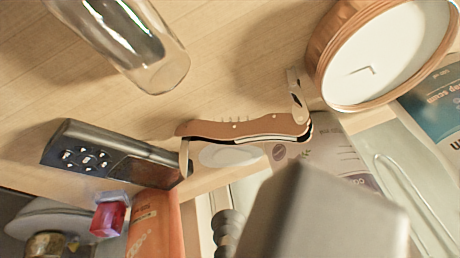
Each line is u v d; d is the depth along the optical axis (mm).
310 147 229
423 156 1179
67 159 204
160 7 146
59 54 155
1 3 128
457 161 195
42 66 159
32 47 148
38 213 1058
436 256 980
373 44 172
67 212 1104
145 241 262
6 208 1367
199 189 344
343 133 240
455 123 201
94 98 187
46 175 248
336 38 158
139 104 201
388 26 162
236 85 207
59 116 193
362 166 215
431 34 176
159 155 236
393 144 1263
